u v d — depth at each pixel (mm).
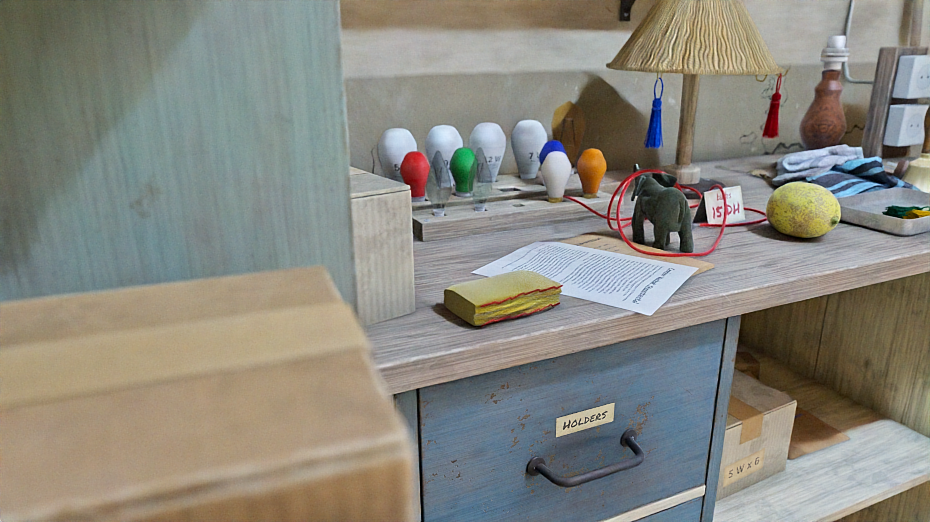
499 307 583
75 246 308
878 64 1357
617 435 674
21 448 159
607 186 1035
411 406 556
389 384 524
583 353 621
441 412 572
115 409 176
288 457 154
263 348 210
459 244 829
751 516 899
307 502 157
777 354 1337
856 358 1175
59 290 310
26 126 286
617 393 656
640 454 646
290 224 347
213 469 150
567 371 619
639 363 656
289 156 337
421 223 835
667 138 1347
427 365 534
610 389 650
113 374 194
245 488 151
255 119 325
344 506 162
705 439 735
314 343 213
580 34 1193
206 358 203
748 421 909
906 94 1323
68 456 156
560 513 672
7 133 284
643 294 650
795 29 1407
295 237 350
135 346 212
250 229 339
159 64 300
